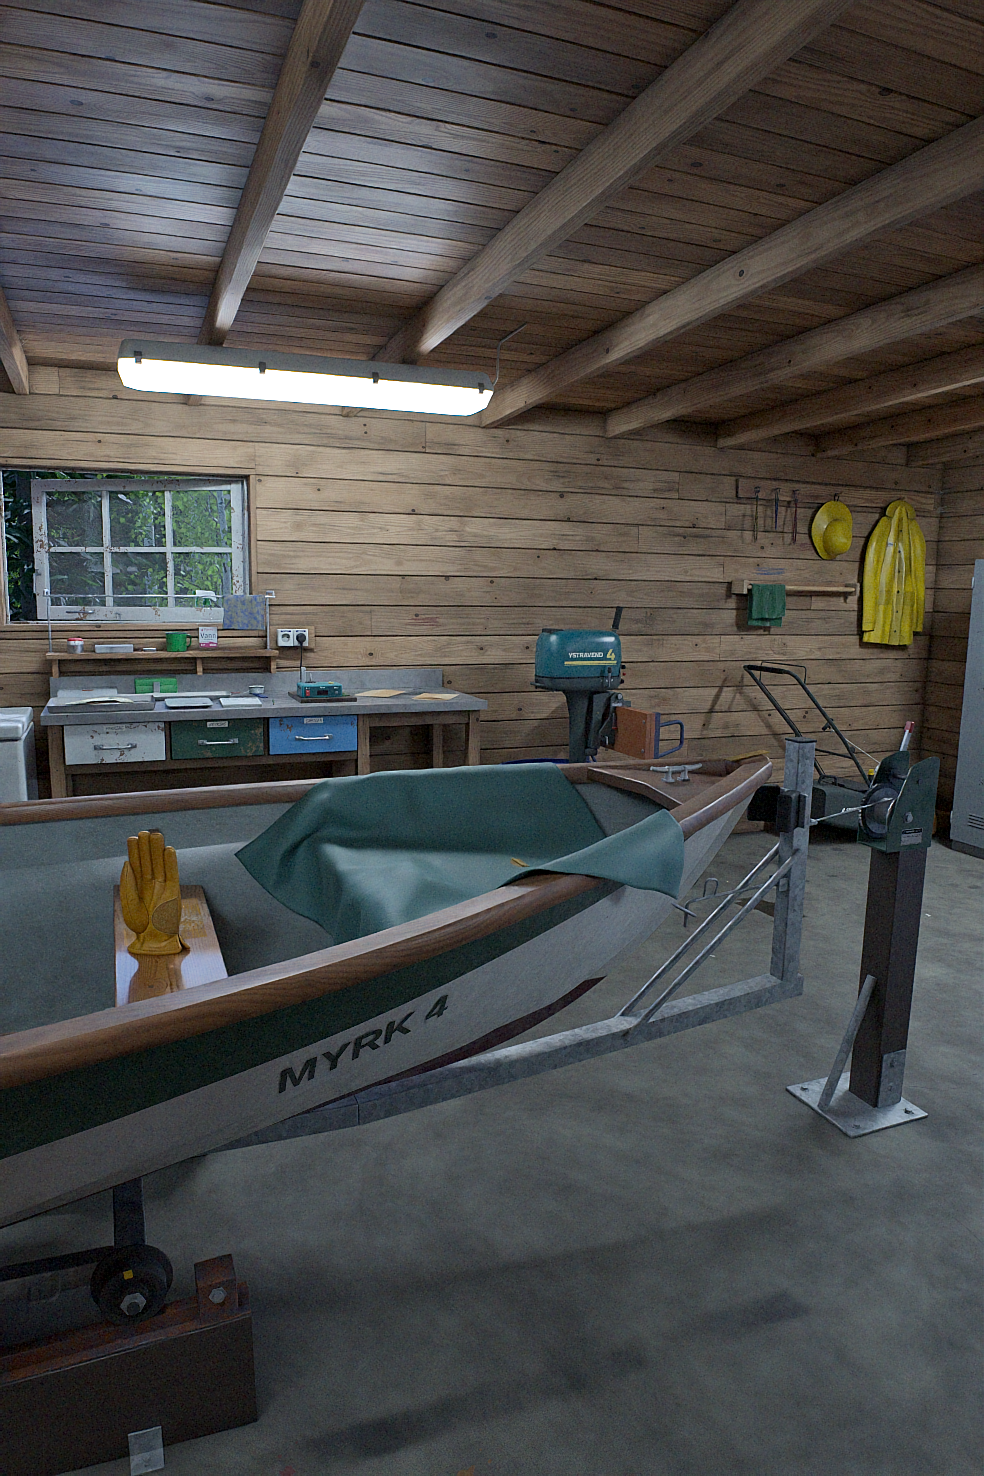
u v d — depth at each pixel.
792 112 1.824
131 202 2.233
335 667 4.315
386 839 2.262
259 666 4.176
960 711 5.451
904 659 5.583
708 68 1.562
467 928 1.370
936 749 5.630
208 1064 1.199
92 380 3.742
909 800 2.317
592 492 4.646
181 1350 1.415
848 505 5.243
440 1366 1.610
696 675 5.042
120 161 2.024
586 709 4.341
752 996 2.253
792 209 2.274
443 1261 1.876
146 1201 2.038
